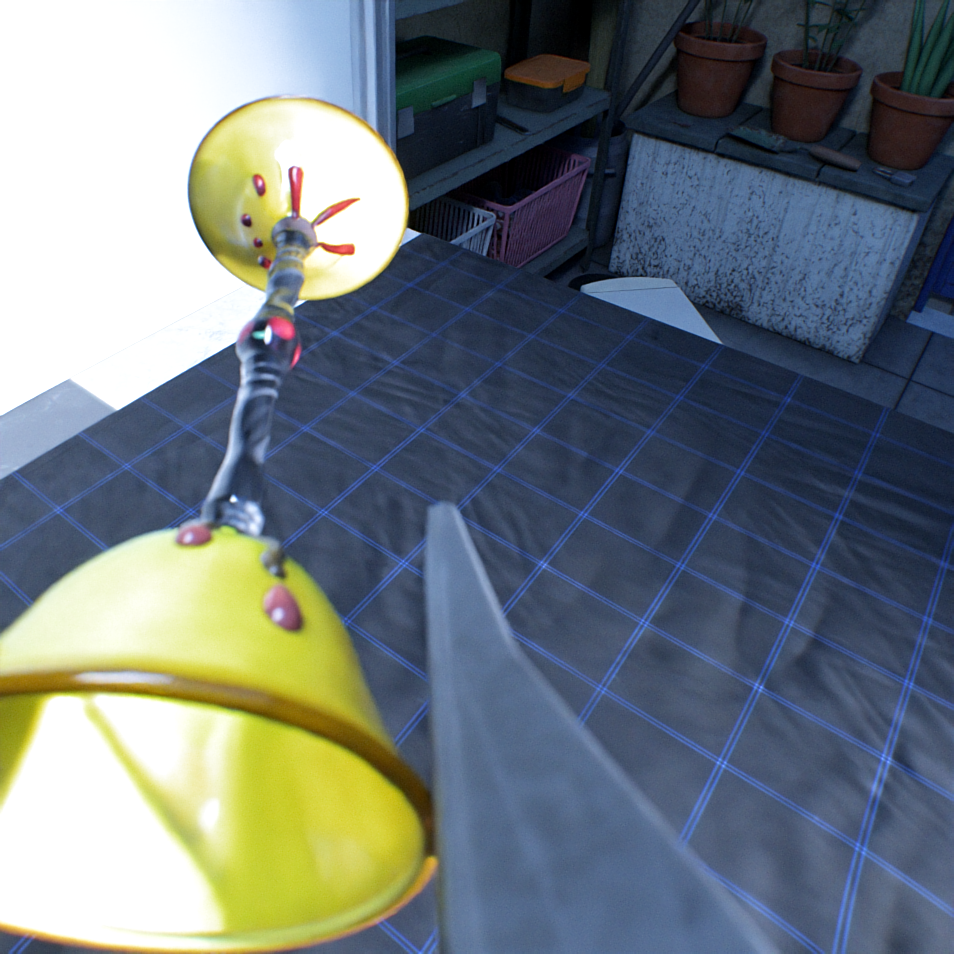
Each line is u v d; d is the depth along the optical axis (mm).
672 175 1996
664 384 631
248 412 131
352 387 618
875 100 1728
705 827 364
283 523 506
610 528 509
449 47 1592
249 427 129
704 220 1999
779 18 1939
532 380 631
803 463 562
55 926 92
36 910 92
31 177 532
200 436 569
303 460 552
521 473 547
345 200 193
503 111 1831
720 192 1938
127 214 606
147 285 647
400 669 426
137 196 607
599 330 690
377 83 733
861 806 372
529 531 505
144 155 598
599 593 469
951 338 2027
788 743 397
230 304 710
